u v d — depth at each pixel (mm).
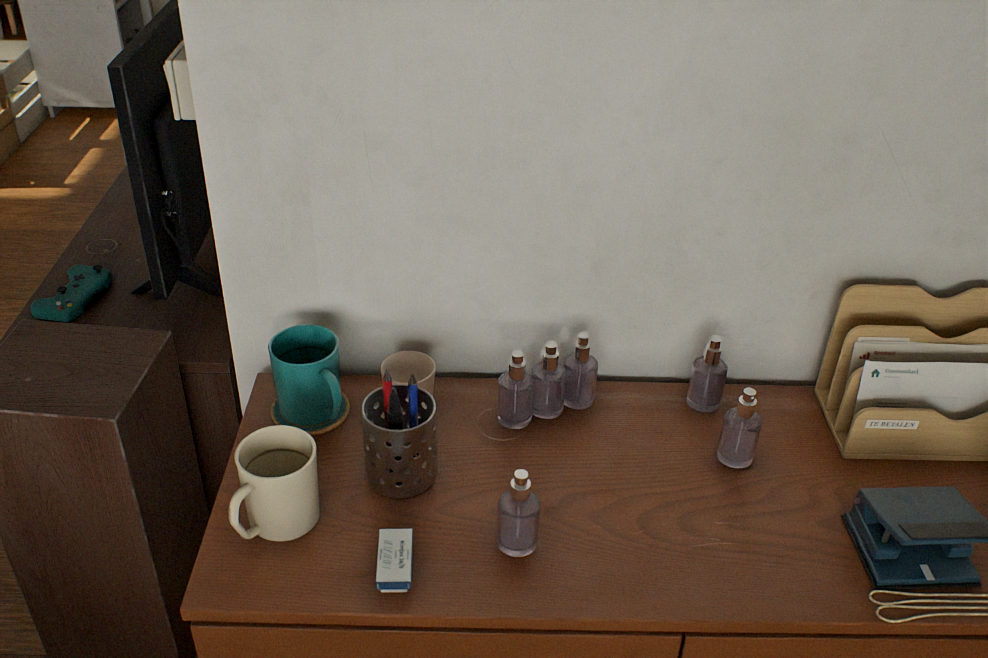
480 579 966
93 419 1327
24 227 2978
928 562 985
